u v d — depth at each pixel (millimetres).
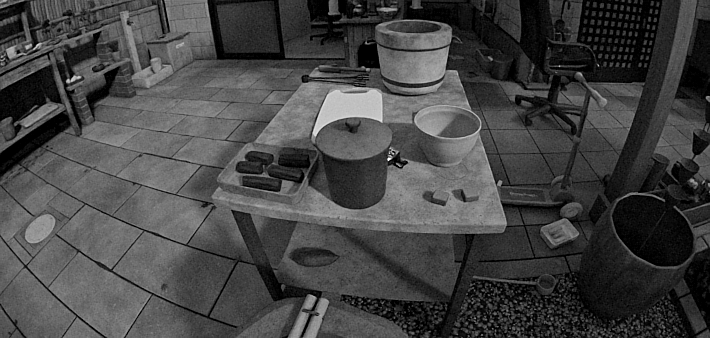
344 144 547
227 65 3602
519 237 1185
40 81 1827
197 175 1648
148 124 2210
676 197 621
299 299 503
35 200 1170
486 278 998
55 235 993
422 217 559
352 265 897
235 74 3288
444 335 796
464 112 753
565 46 2124
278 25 3556
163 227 1237
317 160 709
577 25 2521
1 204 1010
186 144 1959
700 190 882
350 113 947
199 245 1169
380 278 847
